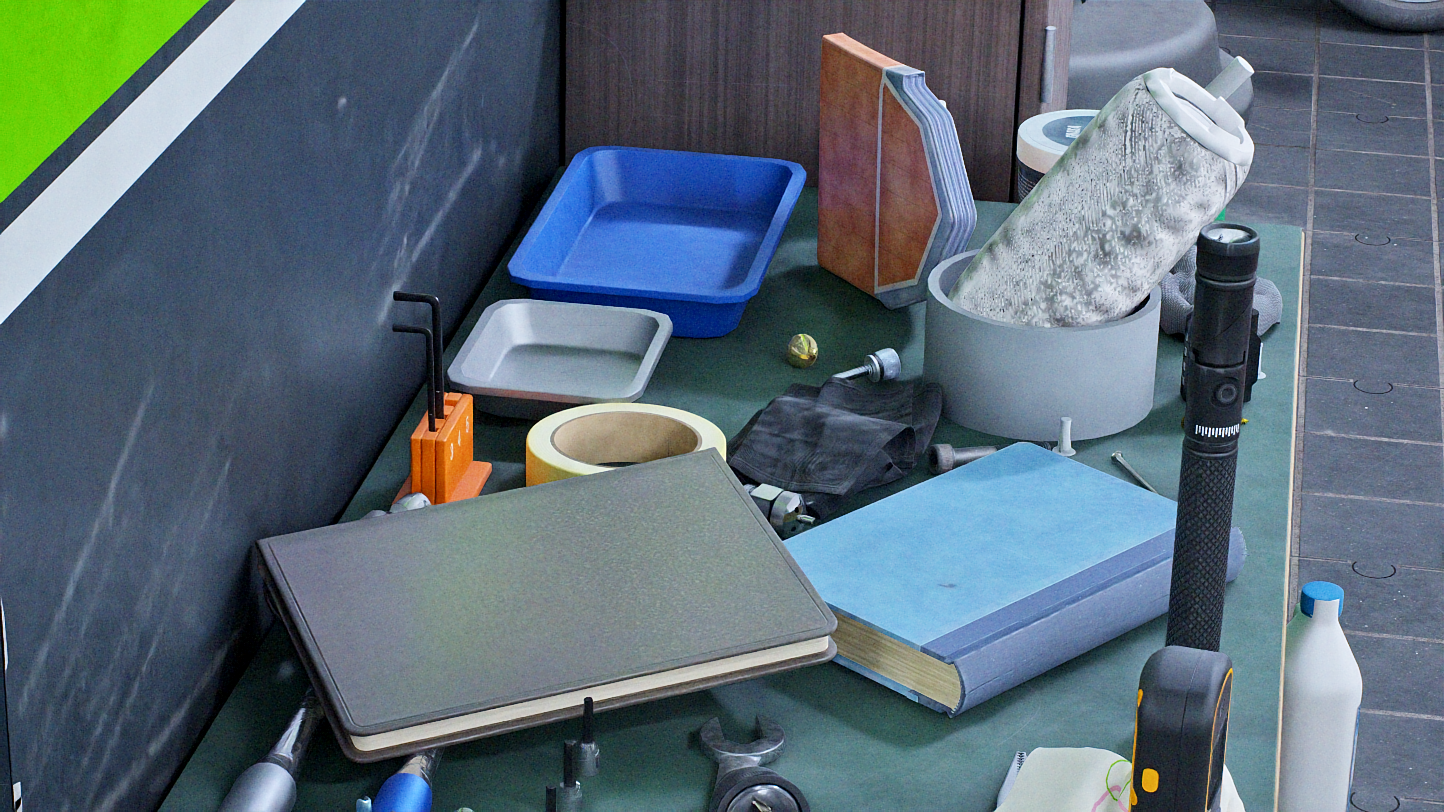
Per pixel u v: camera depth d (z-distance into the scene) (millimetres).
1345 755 3176
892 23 2277
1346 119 5092
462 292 2102
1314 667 3149
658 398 1982
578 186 2216
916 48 2281
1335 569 3742
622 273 2149
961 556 1740
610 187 2259
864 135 2095
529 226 2225
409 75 1921
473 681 1587
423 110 1961
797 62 2299
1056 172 1940
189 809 1556
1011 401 1936
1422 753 3380
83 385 1422
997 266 1950
